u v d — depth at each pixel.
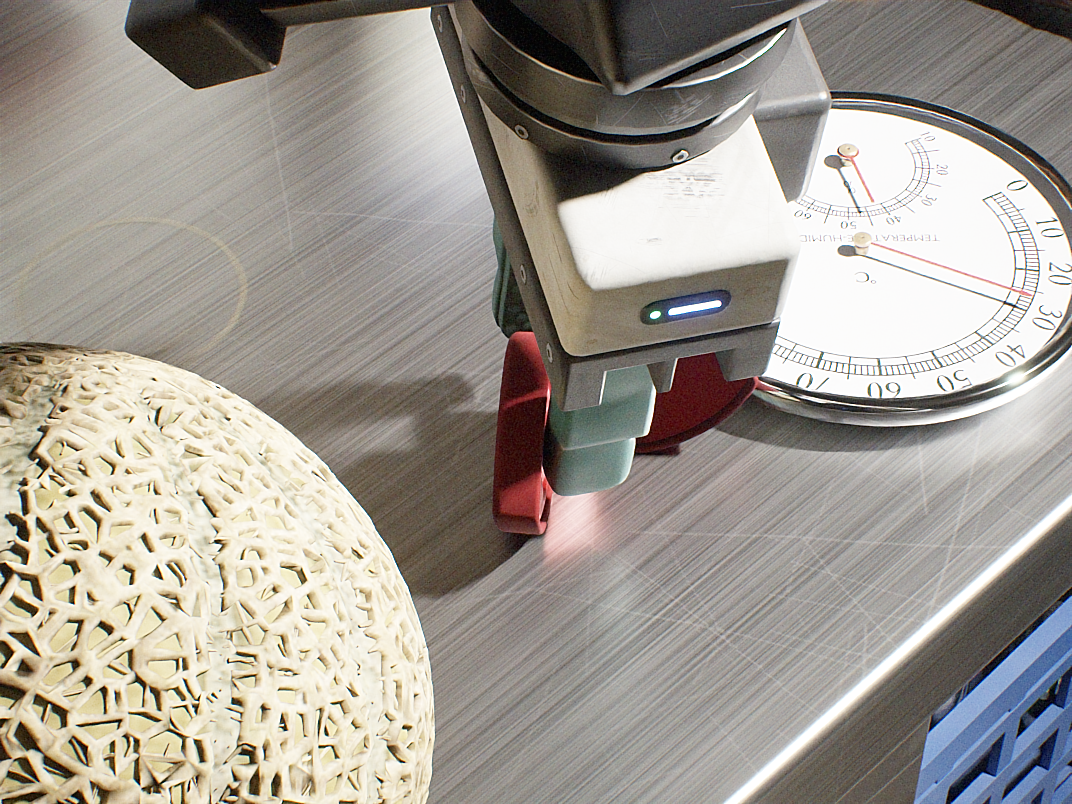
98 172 0.776
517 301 0.683
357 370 0.724
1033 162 0.765
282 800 0.496
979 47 0.823
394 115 0.796
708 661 0.658
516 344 0.663
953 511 0.693
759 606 0.670
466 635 0.662
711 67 0.541
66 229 0.759
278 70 0.809
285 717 0.495
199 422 0.520
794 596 0.673
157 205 0.767
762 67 0.549
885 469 0.703
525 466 0.652
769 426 0.713
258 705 0.492
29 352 0.531
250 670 0.493
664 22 0.522
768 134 0.593
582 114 0.545
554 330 0.577
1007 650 1.512
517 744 0.640
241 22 0.552
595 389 0.583
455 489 0.695
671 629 0.665
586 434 0.644
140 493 0.498
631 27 0.519
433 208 0.768
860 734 0.663
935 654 0.674
